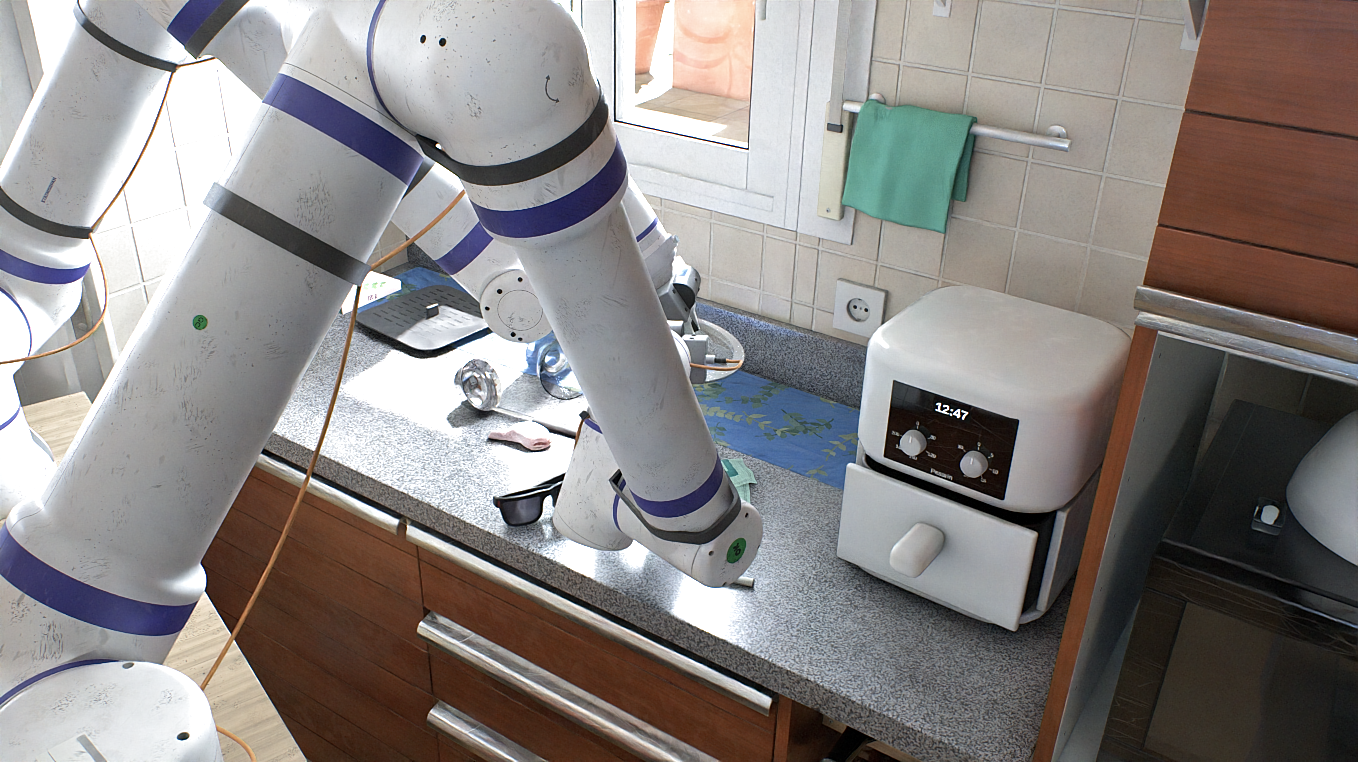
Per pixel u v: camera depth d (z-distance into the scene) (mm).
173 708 796
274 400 915
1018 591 1304
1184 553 1079
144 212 1823
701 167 1865
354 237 908
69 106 1396
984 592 1333
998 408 1237
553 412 1801
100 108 1401
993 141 1565
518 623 1596
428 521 1589
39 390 2187
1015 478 1260
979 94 1551
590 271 930
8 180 1450
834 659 1316
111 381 888
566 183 856
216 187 891
